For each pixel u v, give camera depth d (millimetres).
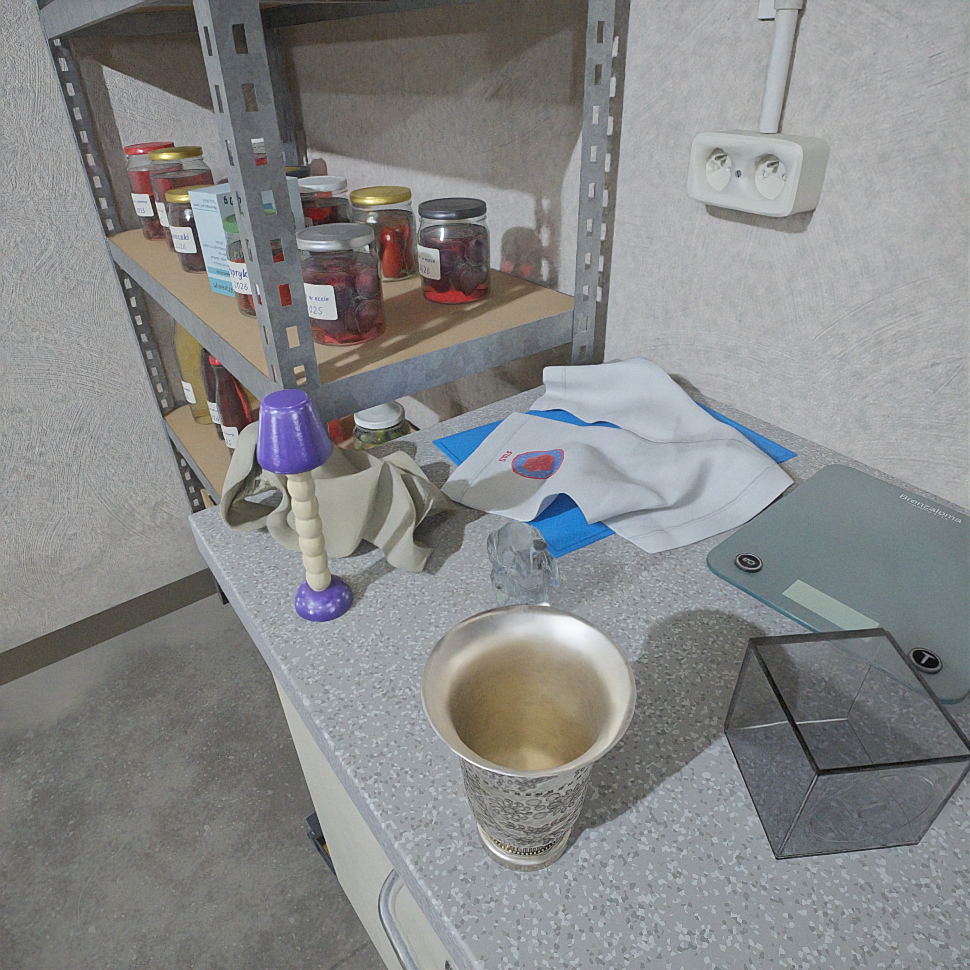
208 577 1712
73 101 1101
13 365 1240
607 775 362
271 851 1173
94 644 1597
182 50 1180
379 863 591
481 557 520
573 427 681
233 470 553
